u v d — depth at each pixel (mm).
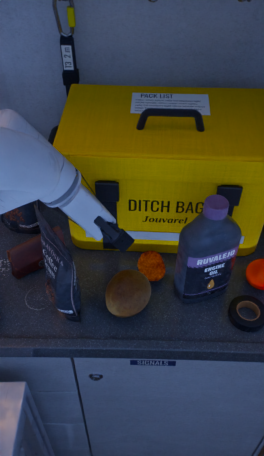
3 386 777
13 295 834
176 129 768
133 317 798
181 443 1111
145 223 842
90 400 930
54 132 870
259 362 786
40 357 792
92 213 665
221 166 720
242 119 789
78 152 723
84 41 900
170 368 814
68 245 923
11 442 714
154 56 919
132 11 856
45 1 848
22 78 963
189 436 1073
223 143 737
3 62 938
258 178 734
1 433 723
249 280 822
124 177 749
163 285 849
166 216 824
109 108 817
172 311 808
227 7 848
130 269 801
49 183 511
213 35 886
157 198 791
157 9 852
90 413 982
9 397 764
